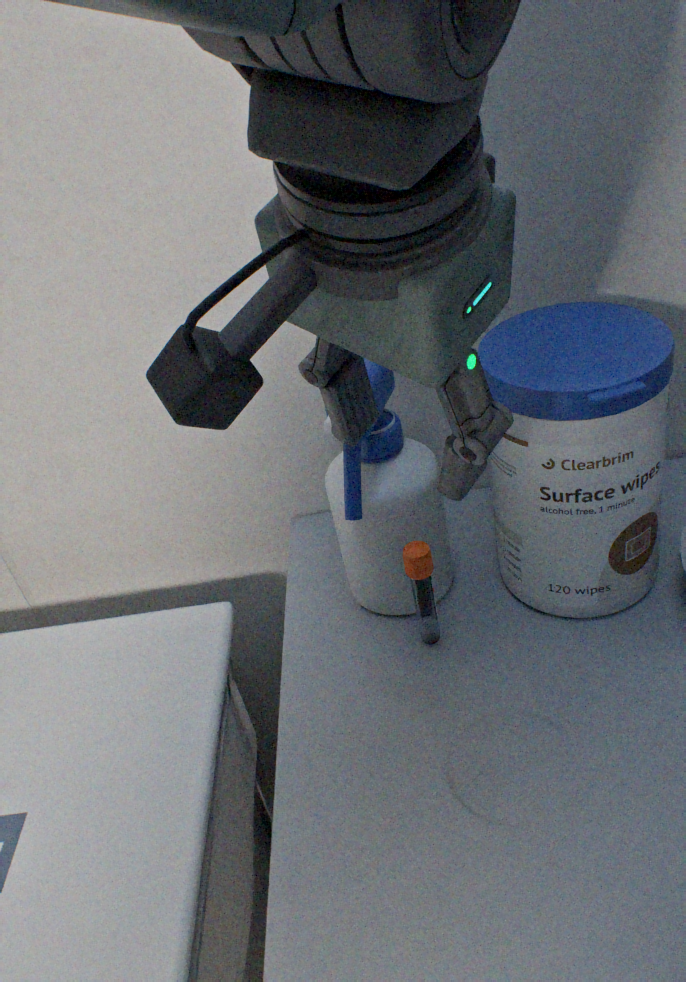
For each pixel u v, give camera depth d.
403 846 0.427
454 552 0.602
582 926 0.380
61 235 0.539
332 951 0.392
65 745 0.537
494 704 0.488
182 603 0.734
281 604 0.736
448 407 0.315
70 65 0.480
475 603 0.557
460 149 0.235
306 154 0.226
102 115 0.496
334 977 0.382
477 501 0.644
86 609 0.737
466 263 0.254
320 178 0.232
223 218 0.533
